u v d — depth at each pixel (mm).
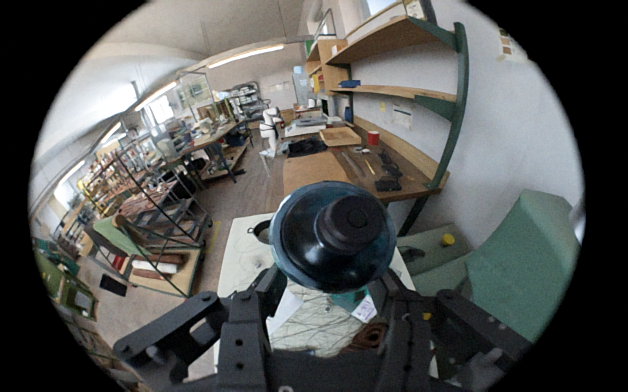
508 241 91
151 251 1349
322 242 58
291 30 2442
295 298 265
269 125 1659
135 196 1173
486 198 340
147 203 1009
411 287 240
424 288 264
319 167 801
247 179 2517
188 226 1483
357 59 788
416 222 851
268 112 1624
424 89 427
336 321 221
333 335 200
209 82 3950
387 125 929
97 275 1064
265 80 4339
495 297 81
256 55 3490
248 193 2200
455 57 198
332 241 54
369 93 985
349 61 879
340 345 183
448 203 558
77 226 1604
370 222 51
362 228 50
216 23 1142
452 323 171
